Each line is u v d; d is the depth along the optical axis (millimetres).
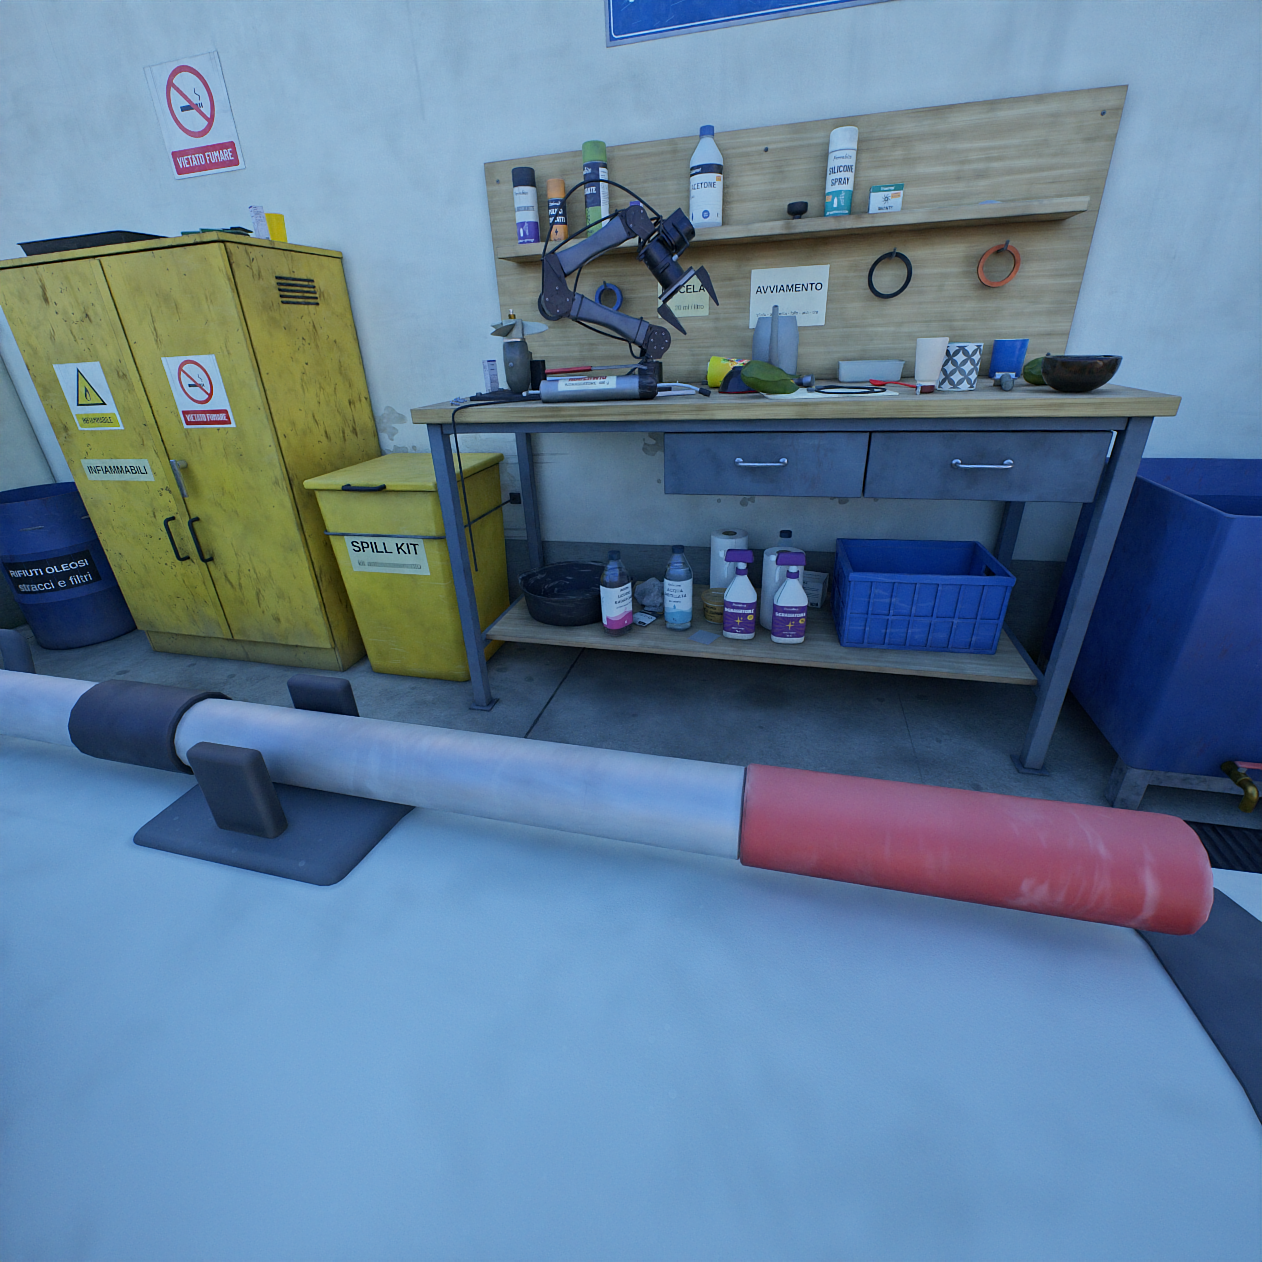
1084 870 172
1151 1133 140
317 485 1802
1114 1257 123
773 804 196
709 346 1801
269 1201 146
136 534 2086
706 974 180
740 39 1501
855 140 1448
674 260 1425
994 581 1509
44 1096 168
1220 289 1472
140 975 191
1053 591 1873
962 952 185
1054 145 1418
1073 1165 136
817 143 1531
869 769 1553
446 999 179
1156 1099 145
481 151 1753
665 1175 141
